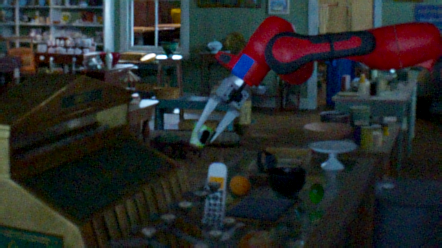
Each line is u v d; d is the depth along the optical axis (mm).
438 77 1629
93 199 1214
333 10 14641
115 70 8668
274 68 1709
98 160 1371
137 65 10726
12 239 1142
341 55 1684
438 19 9751
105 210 1198
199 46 10890
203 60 10479
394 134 5139
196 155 7322
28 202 1130
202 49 10875
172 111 8729
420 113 9358
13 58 10252
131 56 10932
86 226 1124
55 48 10817
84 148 1384
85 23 11193
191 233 1470
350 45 1686
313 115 9770
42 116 1219
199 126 1799
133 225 1262
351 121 5187
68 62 10503
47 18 11445
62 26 11648
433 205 2964
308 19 10335
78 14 11550
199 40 10889
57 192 1178
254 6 10578
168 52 8723
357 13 14482
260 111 10137
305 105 10360
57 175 1235
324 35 1703
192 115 9759
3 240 1148
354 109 5164
